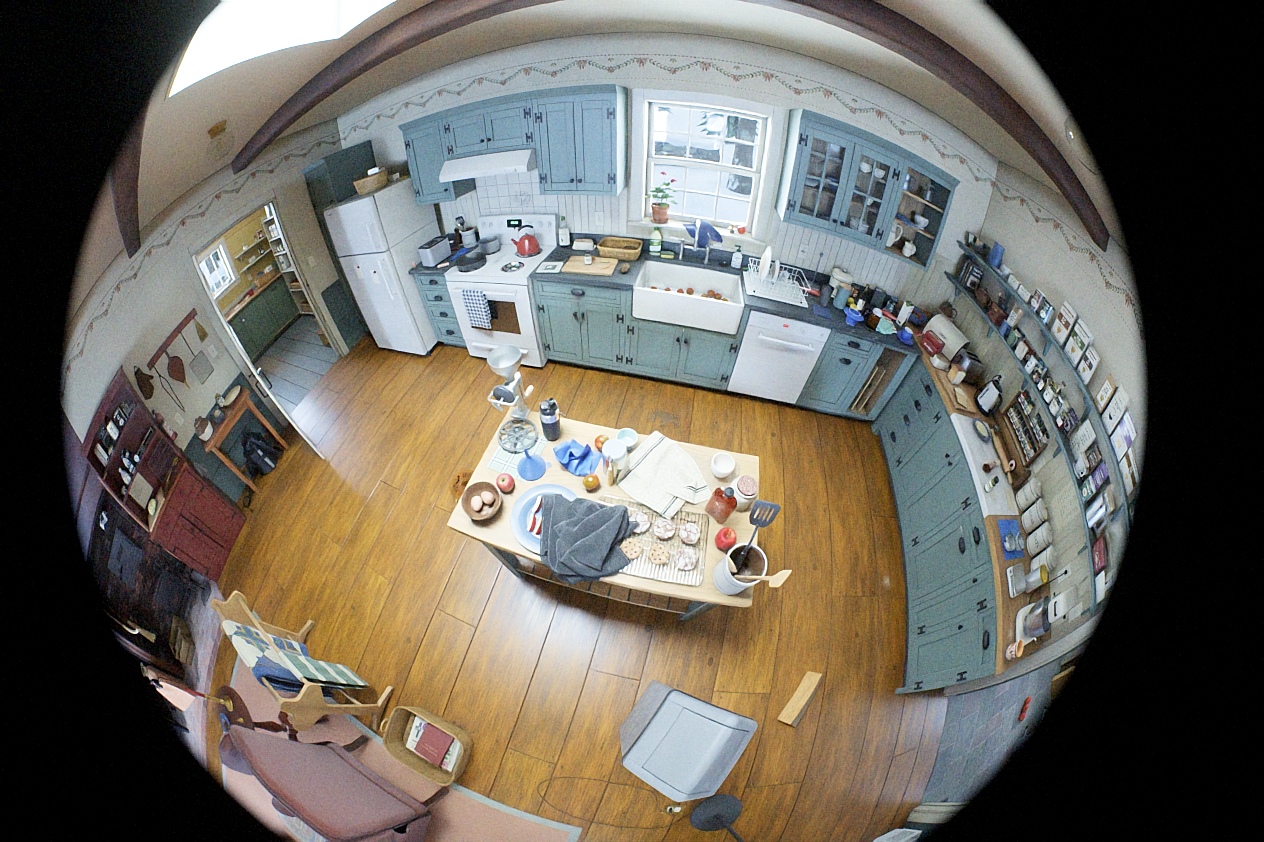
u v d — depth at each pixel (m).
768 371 2.313
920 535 1.398
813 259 2.140
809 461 2.201
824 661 1.237
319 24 0.335
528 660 1.395
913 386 1.818
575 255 2.461
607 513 1.054
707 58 1.359
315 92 0.778
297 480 2.057
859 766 0.635
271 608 1.264
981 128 0.551
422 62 1.333
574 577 0.977
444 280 2.536
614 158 1.809
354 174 2.165
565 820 0.701
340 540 1.766
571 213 2.462
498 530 1.085
